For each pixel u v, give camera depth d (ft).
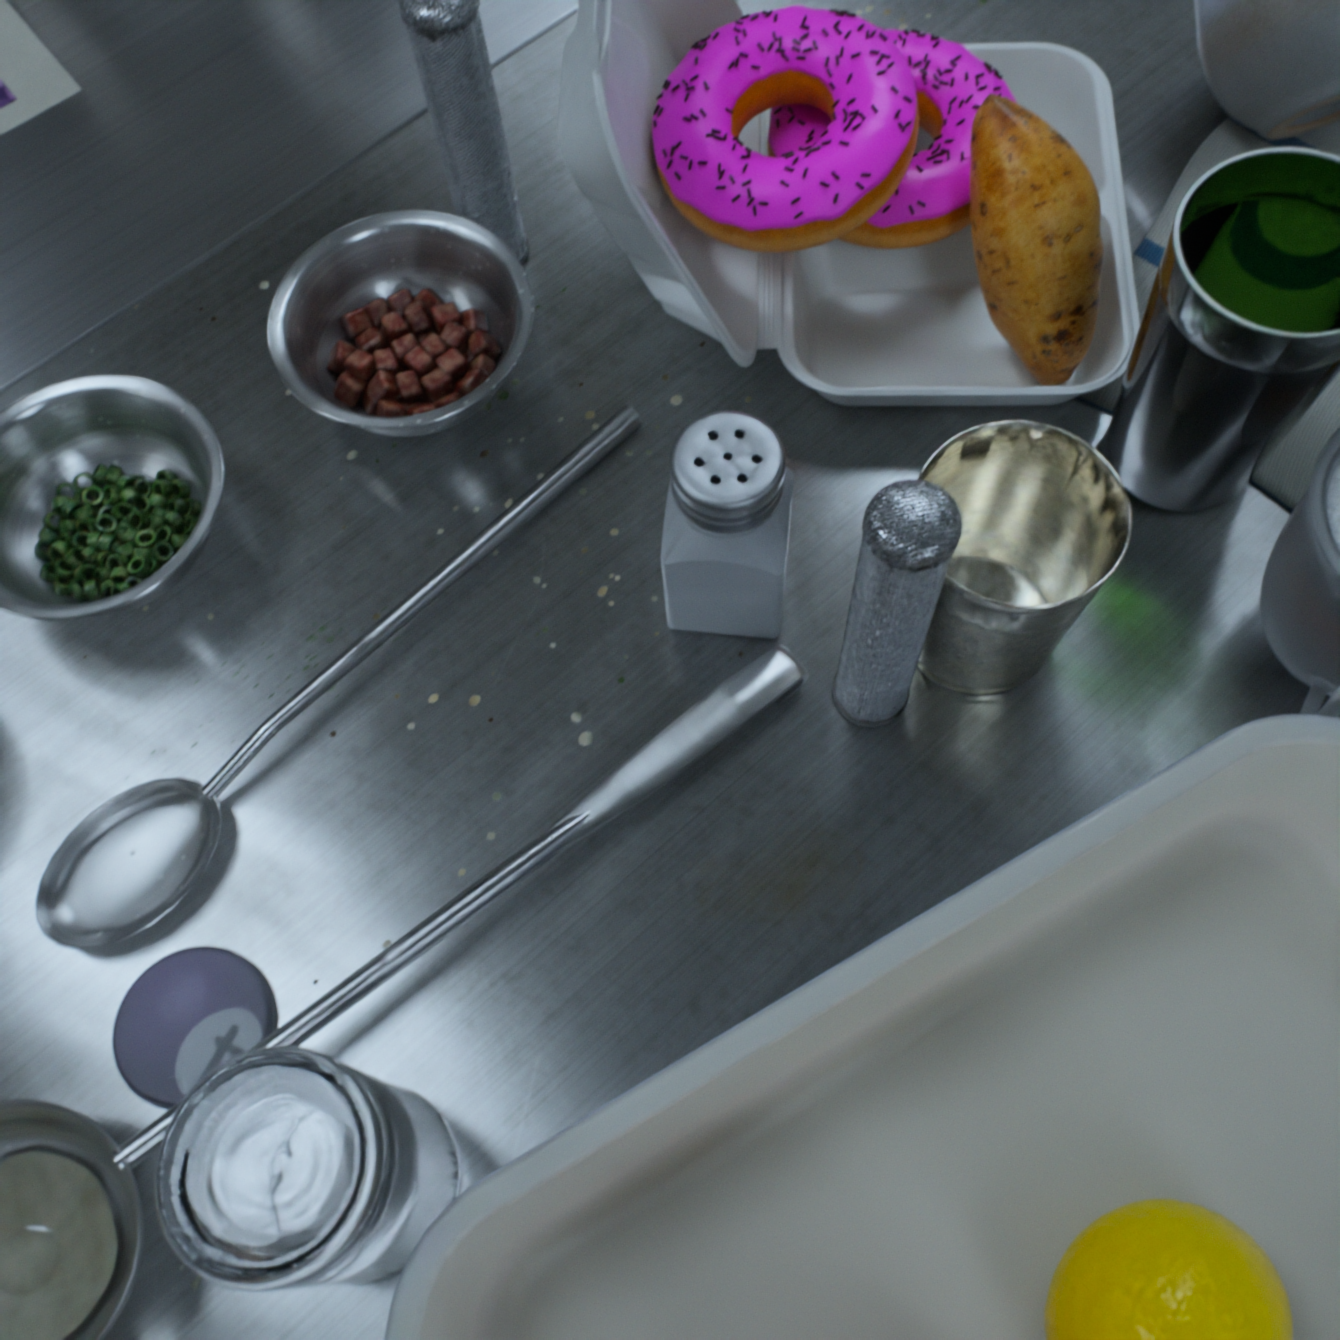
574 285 1.979
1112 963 1.524
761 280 1.851
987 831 1.623
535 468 1.855
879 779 1.655
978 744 1.668
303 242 2.031
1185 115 2.062
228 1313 1.444
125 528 1.786
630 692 1.715
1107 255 1.850
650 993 1.561
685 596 1.647
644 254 1.617
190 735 1.714
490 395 1.808
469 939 1.595
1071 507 1.584
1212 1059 1.478
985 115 1.670
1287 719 1.399
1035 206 1.650
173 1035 1.542
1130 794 1.374
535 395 1.904
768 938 1.582
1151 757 1.653
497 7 2.213
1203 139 2.042
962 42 2.141
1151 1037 1.490
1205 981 1.512
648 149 1.755
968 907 1.333
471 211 1.875
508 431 1.881
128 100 2.160
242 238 2.038
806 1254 1.415
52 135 2.135
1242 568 1.751
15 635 1.782
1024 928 1.499
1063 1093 1.470
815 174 1.637
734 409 1.881
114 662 1.760
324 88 2.155
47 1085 1.547
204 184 2.084
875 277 1.938
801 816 1.640
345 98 2.145
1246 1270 1.234
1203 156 2.023
